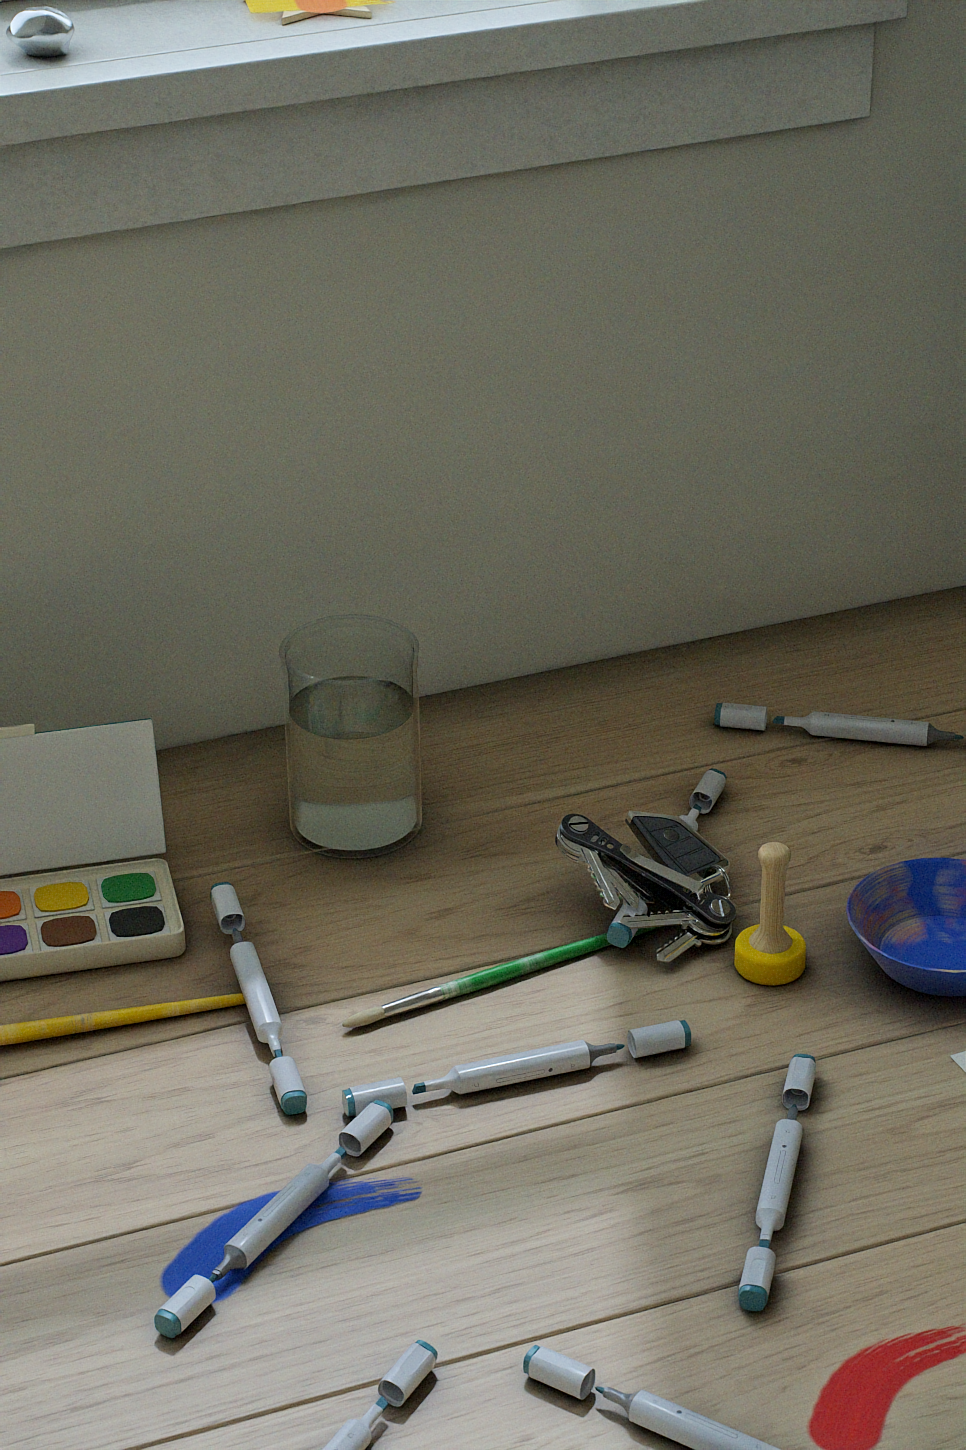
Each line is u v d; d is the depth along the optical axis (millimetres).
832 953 1572
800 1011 1530
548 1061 1479
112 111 1531
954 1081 1480
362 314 1670
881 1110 1462
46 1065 1501
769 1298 1350
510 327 1707
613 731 1763
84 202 1567
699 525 1818
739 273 1744
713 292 1744
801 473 1827
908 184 1757
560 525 1782
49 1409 1296
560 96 1636
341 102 1592
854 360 1801
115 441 1653
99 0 1632
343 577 1746
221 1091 1481
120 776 1614
